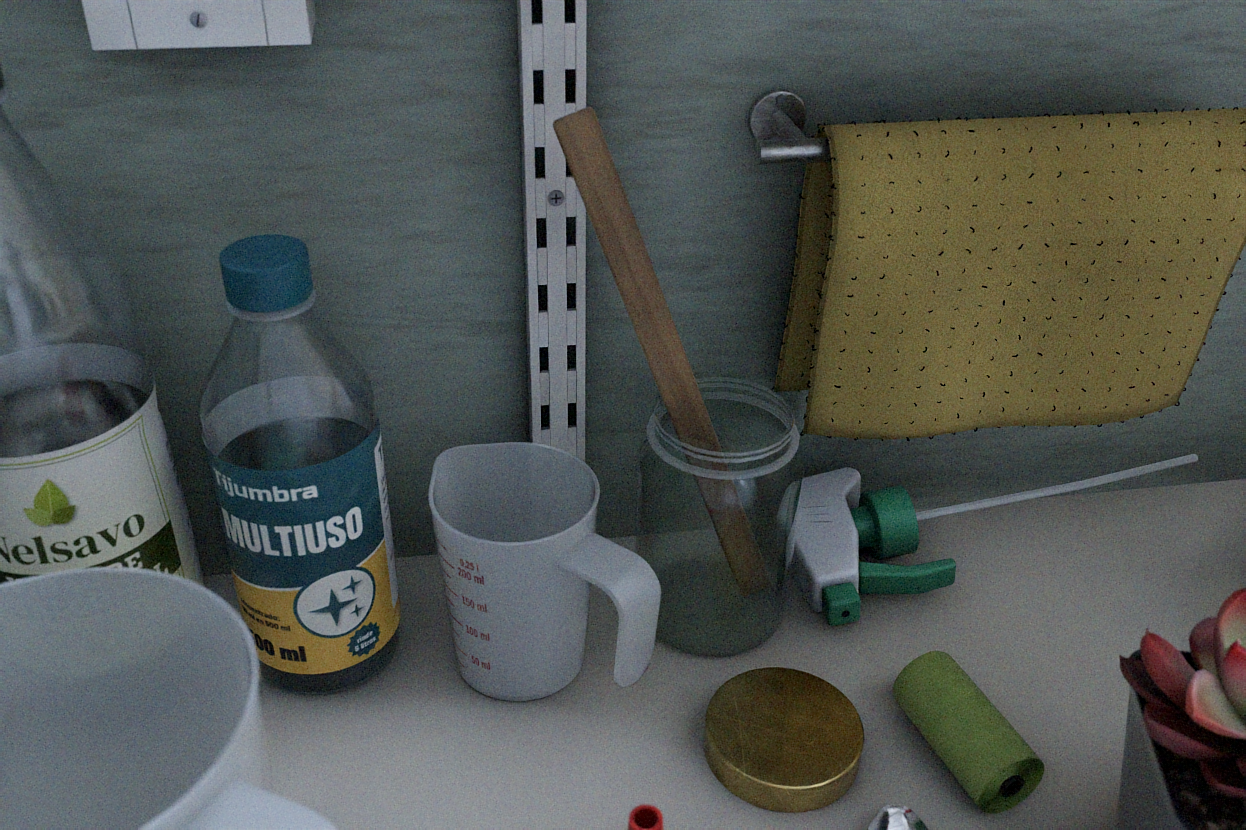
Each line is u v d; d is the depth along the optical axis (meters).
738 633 0.542
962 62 0.508
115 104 0.458
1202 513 0.626
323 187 0.490
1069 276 0.502
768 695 0.490
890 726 0.496
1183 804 0.374
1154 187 0.485
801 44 0.491
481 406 0.563
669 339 0.469
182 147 0.471
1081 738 0.492
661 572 0.577
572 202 0.496
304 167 0.484
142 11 0.406
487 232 0.514
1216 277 0.517
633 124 0.498
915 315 0.495
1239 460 0.670
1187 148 0.485
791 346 0.549
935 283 0.488
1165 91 0.532
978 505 0.587
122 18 0.406
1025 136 0.475
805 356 0.554
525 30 0.453
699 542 0.597
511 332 0.543
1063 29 0.507
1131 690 0.410
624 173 0.510
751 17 0.481
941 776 0.474
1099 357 0.527
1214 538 0.608
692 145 0.508
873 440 0.616
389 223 0.504
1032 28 0.505
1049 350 0.524
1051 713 0.504
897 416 0.519
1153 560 0.592
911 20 0.494
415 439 0.567
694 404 0.488
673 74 0.489
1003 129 0.475
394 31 0.460
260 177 0.483
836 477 0.599
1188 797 0.376
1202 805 0.374
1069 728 0.497
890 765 0.478
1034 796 0.466
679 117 0.500
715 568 0.580
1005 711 0.504
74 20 0.438
